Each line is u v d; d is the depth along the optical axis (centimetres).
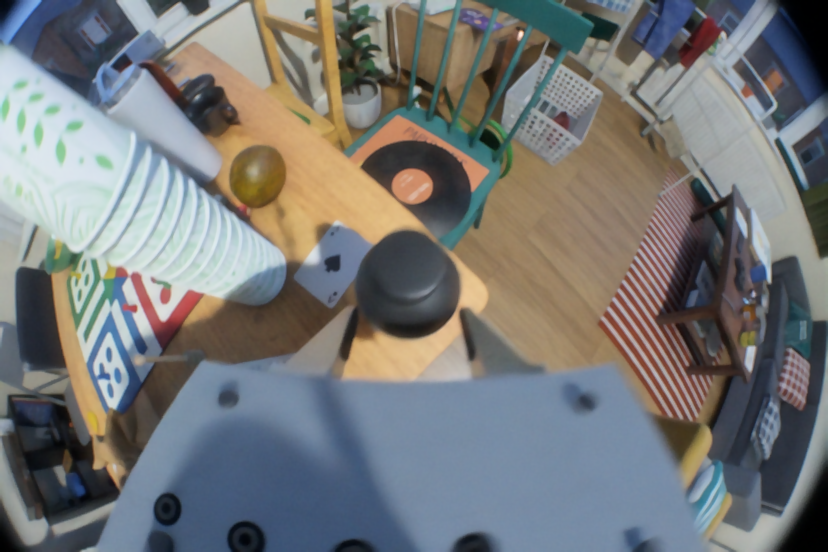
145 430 22.1
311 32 46.2
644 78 106.9
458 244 109.5
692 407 84.6
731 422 59.7
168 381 28.0
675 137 91.4
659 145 123.5
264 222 32.5
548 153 112.7
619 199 113.4
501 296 104.4
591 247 107.9
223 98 31.2
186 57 46.1
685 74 73.4
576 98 114.8
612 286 103.5
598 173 116.9
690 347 93.0
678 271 102.9
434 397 6.3
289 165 34.3
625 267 105.2
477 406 6.0
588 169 117.4
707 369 74.5
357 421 5.7
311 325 29.5
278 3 61.6
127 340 29.0
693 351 92.2
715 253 86.7
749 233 60.0
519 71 135.0
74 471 50.2
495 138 100.9
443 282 11.1
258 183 25.9
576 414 5.3
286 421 5.6
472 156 67.3
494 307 103.5
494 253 108.3
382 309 11.2
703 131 87.1
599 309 101.5
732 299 55.6
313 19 70.5
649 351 94.9
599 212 111.8
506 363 9.4
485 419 5.6
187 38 49.3
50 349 31.8
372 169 66.3
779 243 60.1
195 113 33.4
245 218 32.1
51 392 62.7
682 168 119.7
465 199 63.8
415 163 66.4
